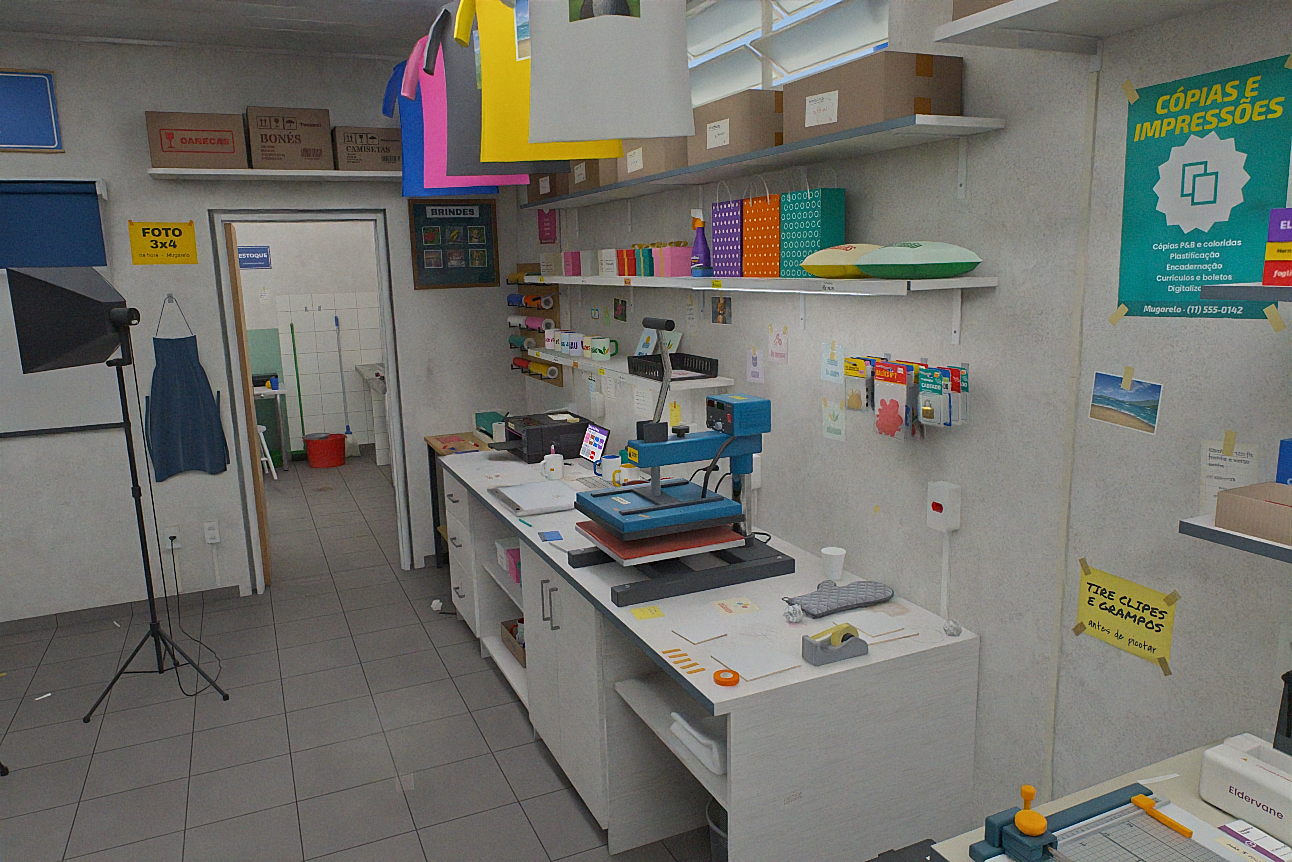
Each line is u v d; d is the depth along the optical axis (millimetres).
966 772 2232
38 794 3127
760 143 2473
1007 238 1974
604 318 4177
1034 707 2042
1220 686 1634
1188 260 1606
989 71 1972
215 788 3133
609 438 4278
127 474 4645
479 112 3302
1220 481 1594
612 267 3529
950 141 2098
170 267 4572
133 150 4423
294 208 4765
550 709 3098
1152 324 1682
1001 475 2060
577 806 2972
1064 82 1802
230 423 4808
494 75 2858
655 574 2566
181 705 3741
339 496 7102
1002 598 2097
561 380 4802
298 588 5077
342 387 8538
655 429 2557
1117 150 1711
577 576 2658
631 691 2572
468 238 5160
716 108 2599
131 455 3635
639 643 2222
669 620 2315
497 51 2840
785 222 2467
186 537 4810
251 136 4375
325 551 5729
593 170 3496
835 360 2588
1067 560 1916
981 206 2032
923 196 2197
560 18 2400
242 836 2863
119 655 4250
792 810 2016
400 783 3132
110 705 3759
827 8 2451
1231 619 1603
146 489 4693
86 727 3581
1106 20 1587
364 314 8628
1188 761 1548
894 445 2392
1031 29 1637
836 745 2039
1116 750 1853
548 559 2856
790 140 2282
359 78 4791
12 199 4175
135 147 4424
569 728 2916
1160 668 1741
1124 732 1830
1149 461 1717
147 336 4580
